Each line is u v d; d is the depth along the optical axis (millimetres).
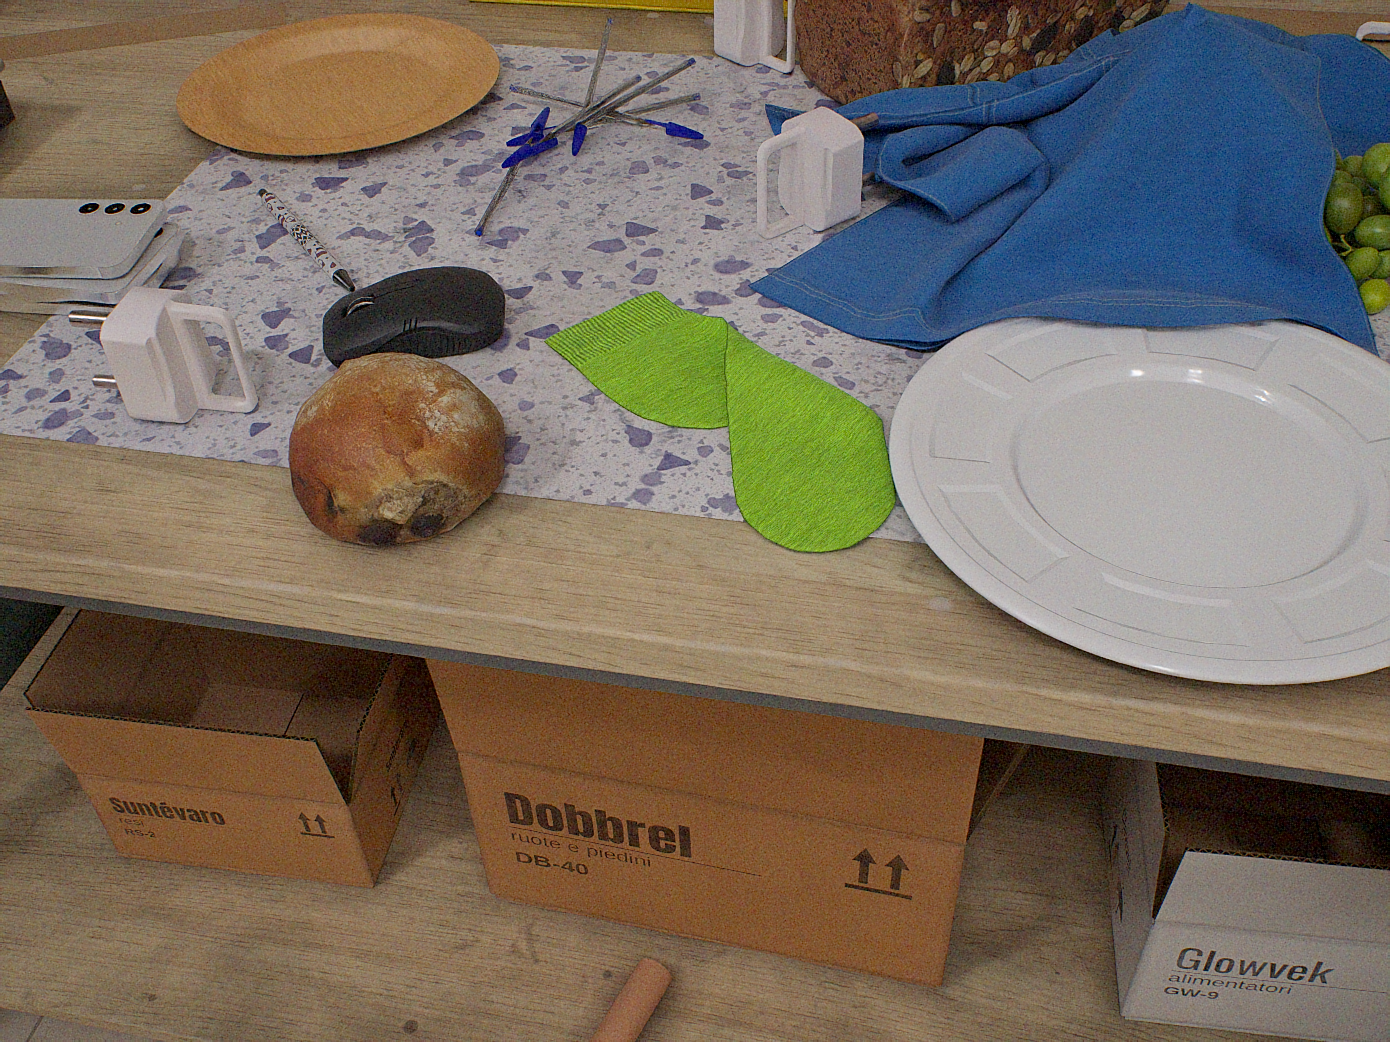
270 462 682
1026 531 606
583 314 769
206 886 1251
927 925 1093
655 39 1043
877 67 885
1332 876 946
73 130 963
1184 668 537
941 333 729
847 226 830
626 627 592
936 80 885
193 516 655
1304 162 759
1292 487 630
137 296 677
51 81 1025
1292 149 761
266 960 1194
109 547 641
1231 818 1263
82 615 1208
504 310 748
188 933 1216
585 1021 1142
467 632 610
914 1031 1126
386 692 1183
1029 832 1264
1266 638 550
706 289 784
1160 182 781
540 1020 1144
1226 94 776
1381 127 884
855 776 979
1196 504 623
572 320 765
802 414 684
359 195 878
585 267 805
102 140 950
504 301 749
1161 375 694
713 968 1174
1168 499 627
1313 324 700
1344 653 539
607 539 633
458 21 1081
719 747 994
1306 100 786
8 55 1063
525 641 606
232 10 1113
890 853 1042
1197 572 592
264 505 659
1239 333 706
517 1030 1138
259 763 1127
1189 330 711
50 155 936
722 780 1027
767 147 780
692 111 950
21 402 726
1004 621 587
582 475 666
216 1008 1162
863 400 703
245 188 890
